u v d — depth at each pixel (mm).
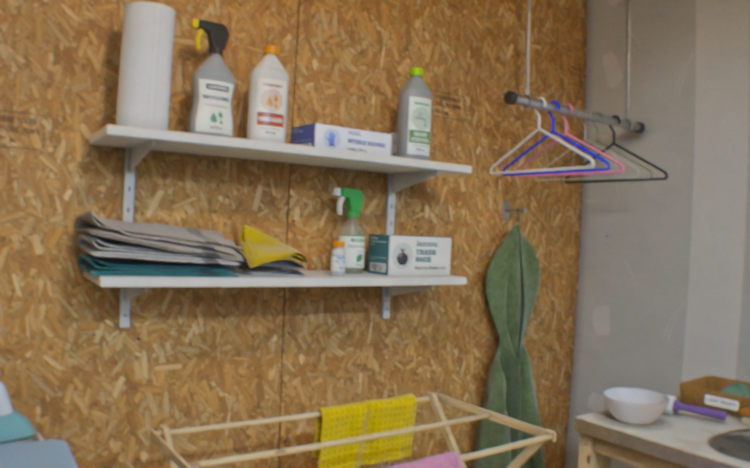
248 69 1649
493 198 2119
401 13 1901
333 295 1805
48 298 1404
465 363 2077
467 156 2054
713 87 1928
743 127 1844
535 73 2213
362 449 1547
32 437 1282
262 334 1693
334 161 1610
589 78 2347
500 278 2080
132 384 1511
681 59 2025
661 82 2089
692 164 1988
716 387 1776
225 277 1393
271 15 1677
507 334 2083
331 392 1811
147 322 1529
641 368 2118
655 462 1389
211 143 1356
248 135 1519
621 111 2225
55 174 1405
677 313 2014
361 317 1857
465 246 2060
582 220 2360
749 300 1813
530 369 2124
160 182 1537
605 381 2239
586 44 2361
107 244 1277
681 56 2025
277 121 1528
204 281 1357
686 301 1989
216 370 1626
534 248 2232
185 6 1552
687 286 1989
